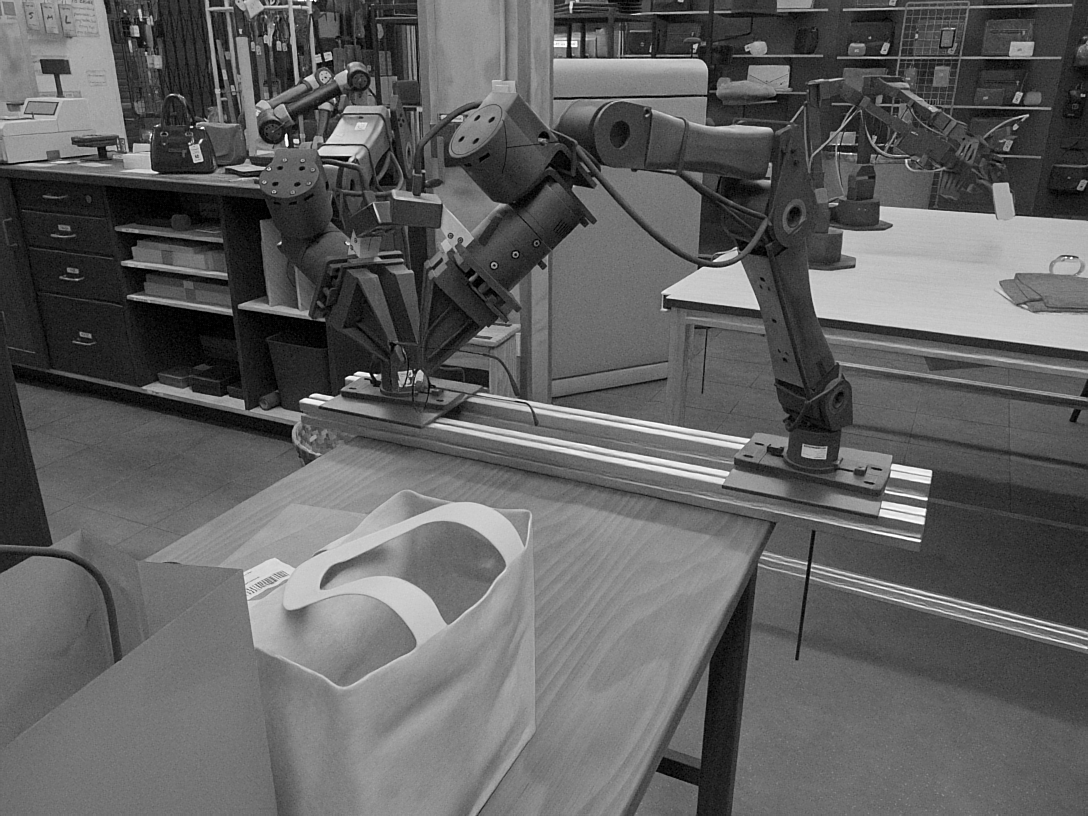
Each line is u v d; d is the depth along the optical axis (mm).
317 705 522
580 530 1112
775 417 3479
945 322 1793
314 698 521
